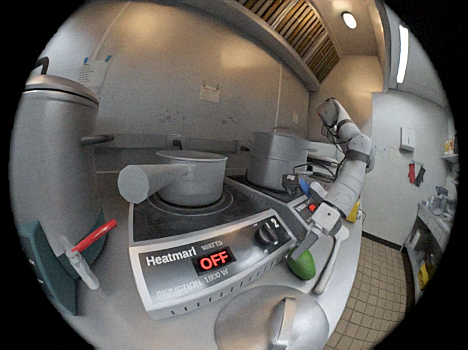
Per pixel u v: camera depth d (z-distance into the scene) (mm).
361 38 449
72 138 101
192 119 608
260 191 464
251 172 543
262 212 317
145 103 453
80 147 125
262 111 885
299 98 1172
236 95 724
